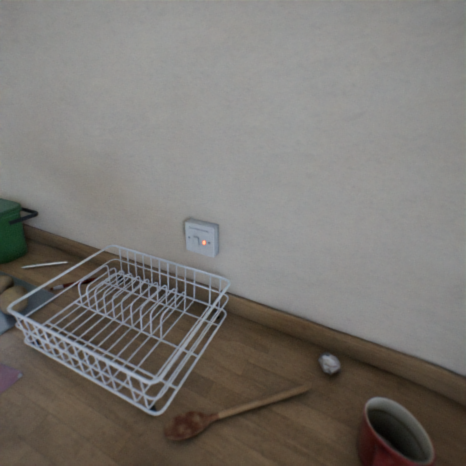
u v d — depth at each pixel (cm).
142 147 75.3
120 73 69.7
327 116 52.7
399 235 54.7
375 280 60.2
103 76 72.3
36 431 55.2
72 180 93.8
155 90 67.0
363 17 45.3
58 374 64.7
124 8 62.9
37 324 61.3
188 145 68.6
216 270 79.9
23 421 56.8
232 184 67.0
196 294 85.4
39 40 77.4
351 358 68.7
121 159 80.3
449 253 52.1
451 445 55.1
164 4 58.6
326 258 63.3
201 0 55.1
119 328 76.6
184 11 57.3
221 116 62.0
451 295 54.7
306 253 65.1
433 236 52.2
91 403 58.9
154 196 80.0
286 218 64.0
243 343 72.3
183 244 82.0
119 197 86.7
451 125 45.4
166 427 54.2
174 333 75.0
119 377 64.0
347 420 56.3
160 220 82.5
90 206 94.7
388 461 44.2
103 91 74.1
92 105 77.6
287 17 49.8
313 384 62.7
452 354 59.0
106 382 60.1
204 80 60.7
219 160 66.2
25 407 58.9
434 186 49.3
